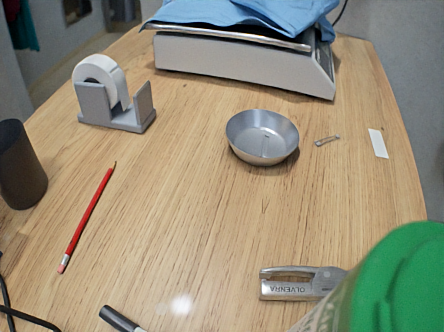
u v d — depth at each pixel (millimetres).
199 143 430
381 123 494
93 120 442
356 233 337
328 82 486
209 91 524
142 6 913
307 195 374
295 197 371
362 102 536
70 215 334
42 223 322
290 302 279
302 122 476
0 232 304
